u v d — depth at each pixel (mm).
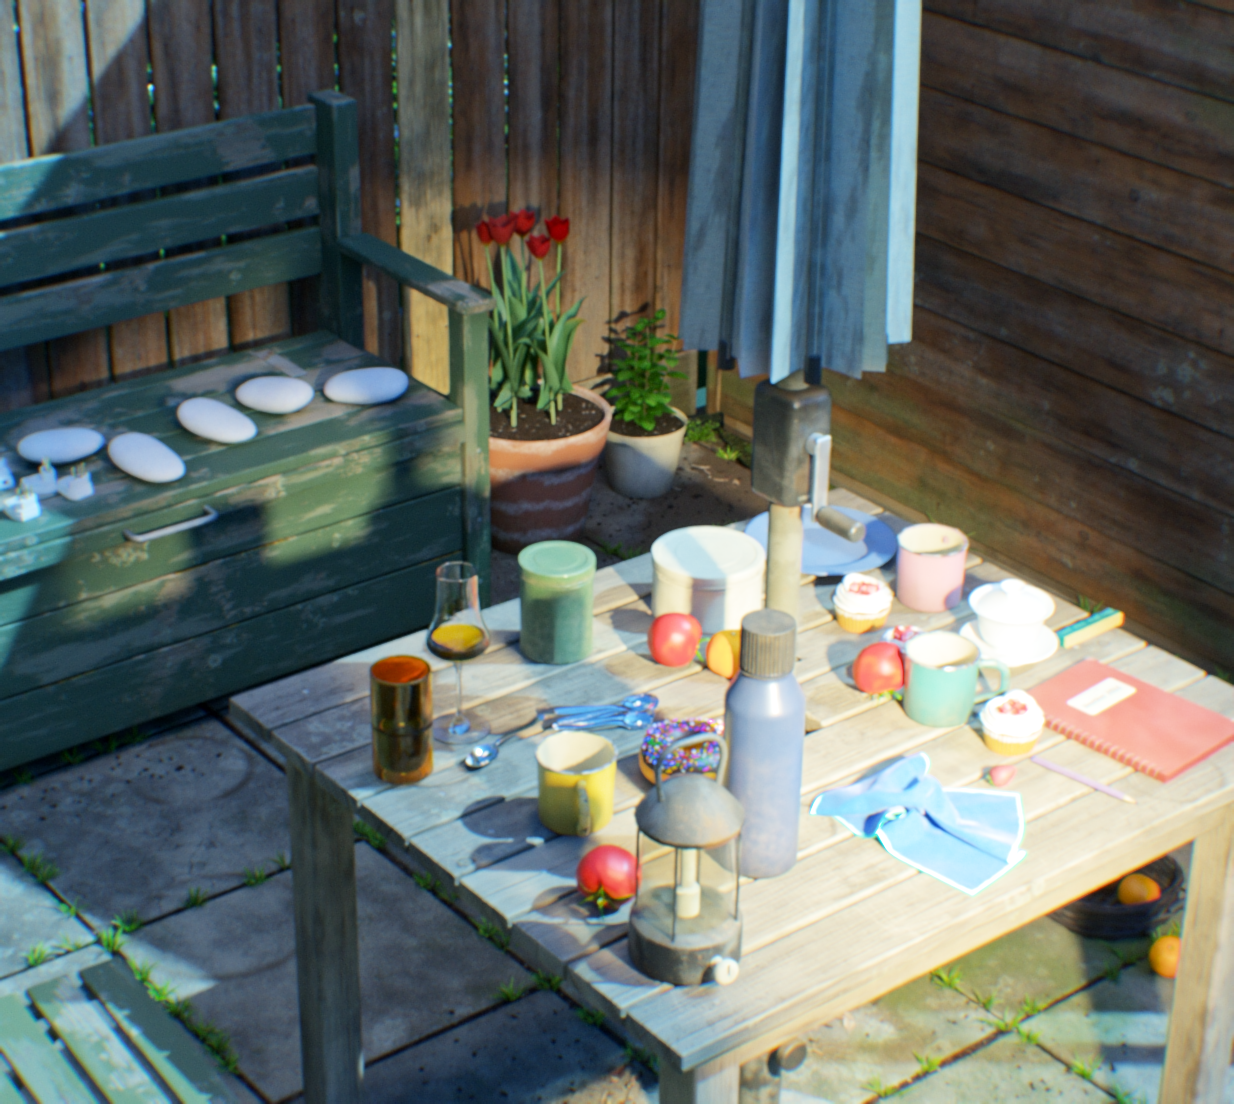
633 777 2691
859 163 2428
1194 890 2872
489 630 2976
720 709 2821
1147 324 4286
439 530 4322
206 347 4525
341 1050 3017
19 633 3871
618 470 4964
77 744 4015
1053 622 3011
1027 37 4320
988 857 2562
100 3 4150
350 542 4210
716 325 2554
